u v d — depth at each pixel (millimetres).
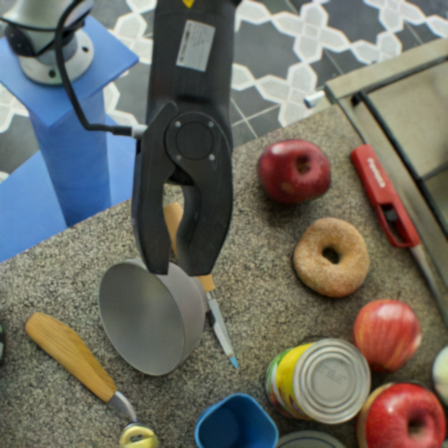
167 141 373
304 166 532
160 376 567
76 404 563
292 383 468
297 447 539
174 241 566
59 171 1012
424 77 642
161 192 380
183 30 366
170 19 369
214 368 568
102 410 561
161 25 376
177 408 561
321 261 560
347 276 554
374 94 636
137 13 1642
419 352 568
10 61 726
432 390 561
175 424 559
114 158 1542
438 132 628
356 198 597
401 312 501
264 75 1603
